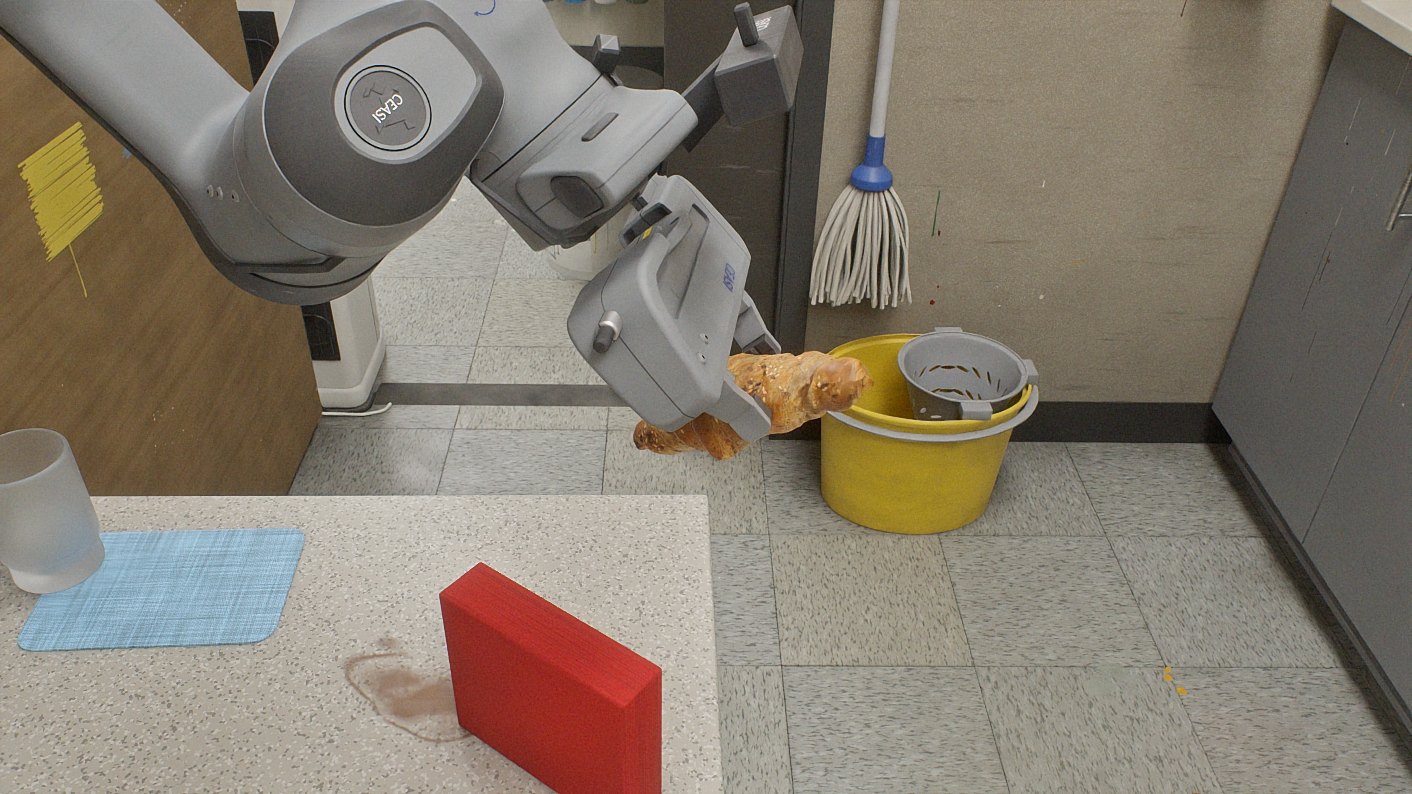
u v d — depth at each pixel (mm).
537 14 553
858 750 1654
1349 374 1756
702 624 851
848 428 1941
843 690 1744
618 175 516
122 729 762
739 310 674
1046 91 1858
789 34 563
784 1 1790
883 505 2003
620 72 3091
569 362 2469
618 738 648
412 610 856
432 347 2505
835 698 1731
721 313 607
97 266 1368
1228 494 2151
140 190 1476
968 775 1623
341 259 537
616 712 635
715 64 558
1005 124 1890
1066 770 1634
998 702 1732
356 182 483
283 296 591
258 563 891
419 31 500
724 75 504
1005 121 1887
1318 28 1807
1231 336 2139
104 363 1387
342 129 477
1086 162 1931
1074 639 1841
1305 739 1689
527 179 551
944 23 1792
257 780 732
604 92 569
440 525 934
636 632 843
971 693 1745
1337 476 1786
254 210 519
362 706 782
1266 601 1922
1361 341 1727
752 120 513
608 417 2309
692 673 812
